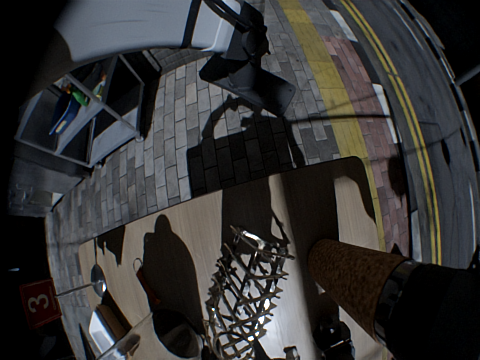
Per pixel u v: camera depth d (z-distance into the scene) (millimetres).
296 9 1160
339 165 263
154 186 926
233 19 103
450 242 1216
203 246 232
